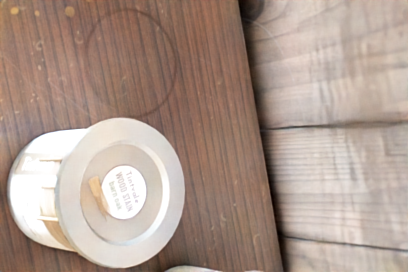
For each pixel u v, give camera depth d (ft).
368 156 1.557
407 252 1.546
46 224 1.215
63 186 1.126
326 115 1.633
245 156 1.719
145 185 1.239
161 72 1.563
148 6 1.546
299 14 1.634
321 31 1.593
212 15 1.665
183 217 1.590
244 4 1.767
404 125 1.476
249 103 1.733
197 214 1.616
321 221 1.715
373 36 1.487
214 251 1.646
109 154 1.195
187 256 1.594
